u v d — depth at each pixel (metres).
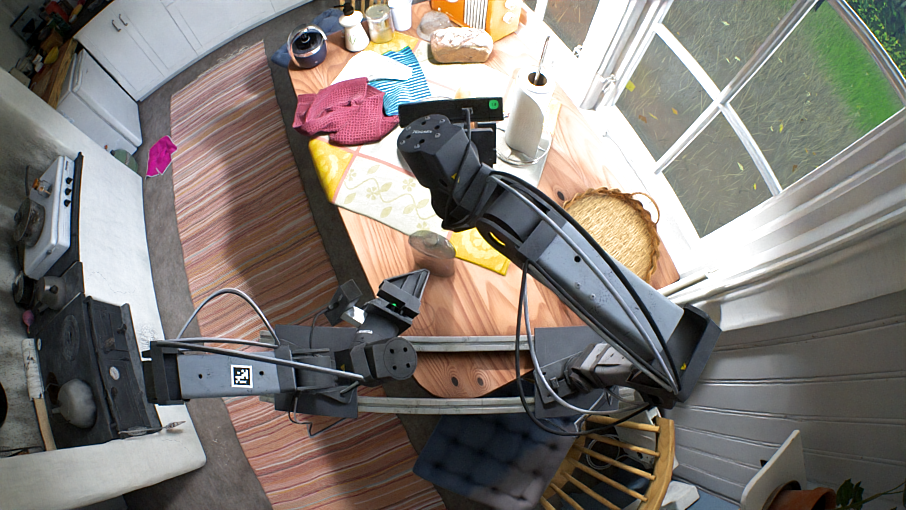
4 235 0.848
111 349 1.067
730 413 0.670
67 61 0.995
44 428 0.767
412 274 0.640
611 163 0.903
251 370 0.451
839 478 0.309
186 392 0.387
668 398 0.320
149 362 0.404
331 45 1.000
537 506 1.368
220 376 0.425
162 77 1.829
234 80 1.878
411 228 0.855
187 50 1.784
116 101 1.502
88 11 1.063
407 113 0.427
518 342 0.345
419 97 0.941
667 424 0.679
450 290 0.825
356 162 0.896
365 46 0.976
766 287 0.465
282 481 1.374
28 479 0.386
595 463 1.411
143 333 1.350
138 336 1.302
